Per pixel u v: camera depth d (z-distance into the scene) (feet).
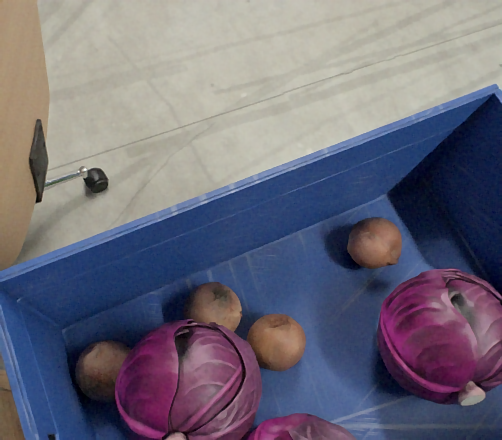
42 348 1.788
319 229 2.460
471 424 2.165
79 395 2.054
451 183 2.416
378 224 2.229
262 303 2.302
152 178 4.610
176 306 2.269
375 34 5.441
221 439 1.683
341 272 2.384
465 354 1.765
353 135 4.935
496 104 1.967
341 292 2.347
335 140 4.899
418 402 2.184
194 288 2.306
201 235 1.941
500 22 5.632
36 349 1.709
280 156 4.789
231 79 5.088
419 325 1.833
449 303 1.824
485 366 1.789
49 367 1.779
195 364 1.690
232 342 1.840
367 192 2.390
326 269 2.384
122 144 4.722
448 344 1.777
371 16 5.535
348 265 2.400
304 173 1.840
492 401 2.207
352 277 2.378
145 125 4.816
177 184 4.604
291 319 2.097
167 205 4.519
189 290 2.301
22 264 1.572
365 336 2.277
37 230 4.348
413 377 1.858
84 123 4.779
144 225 1.649
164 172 4.641
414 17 5.573
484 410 2.190
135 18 5.299
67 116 4.795
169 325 1.851
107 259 1.751
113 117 4.825
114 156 4.668
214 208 1.764
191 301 2.090
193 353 1.715
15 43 2.111
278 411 2.131
